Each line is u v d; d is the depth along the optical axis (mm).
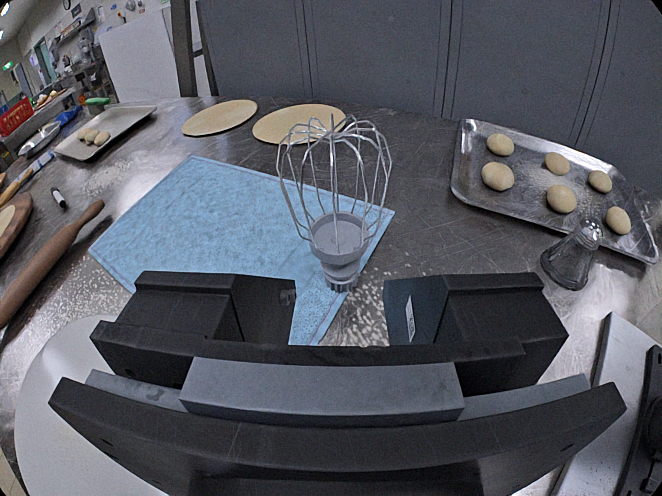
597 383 187
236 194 404
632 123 350
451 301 58
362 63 559
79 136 666
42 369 204
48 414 172
